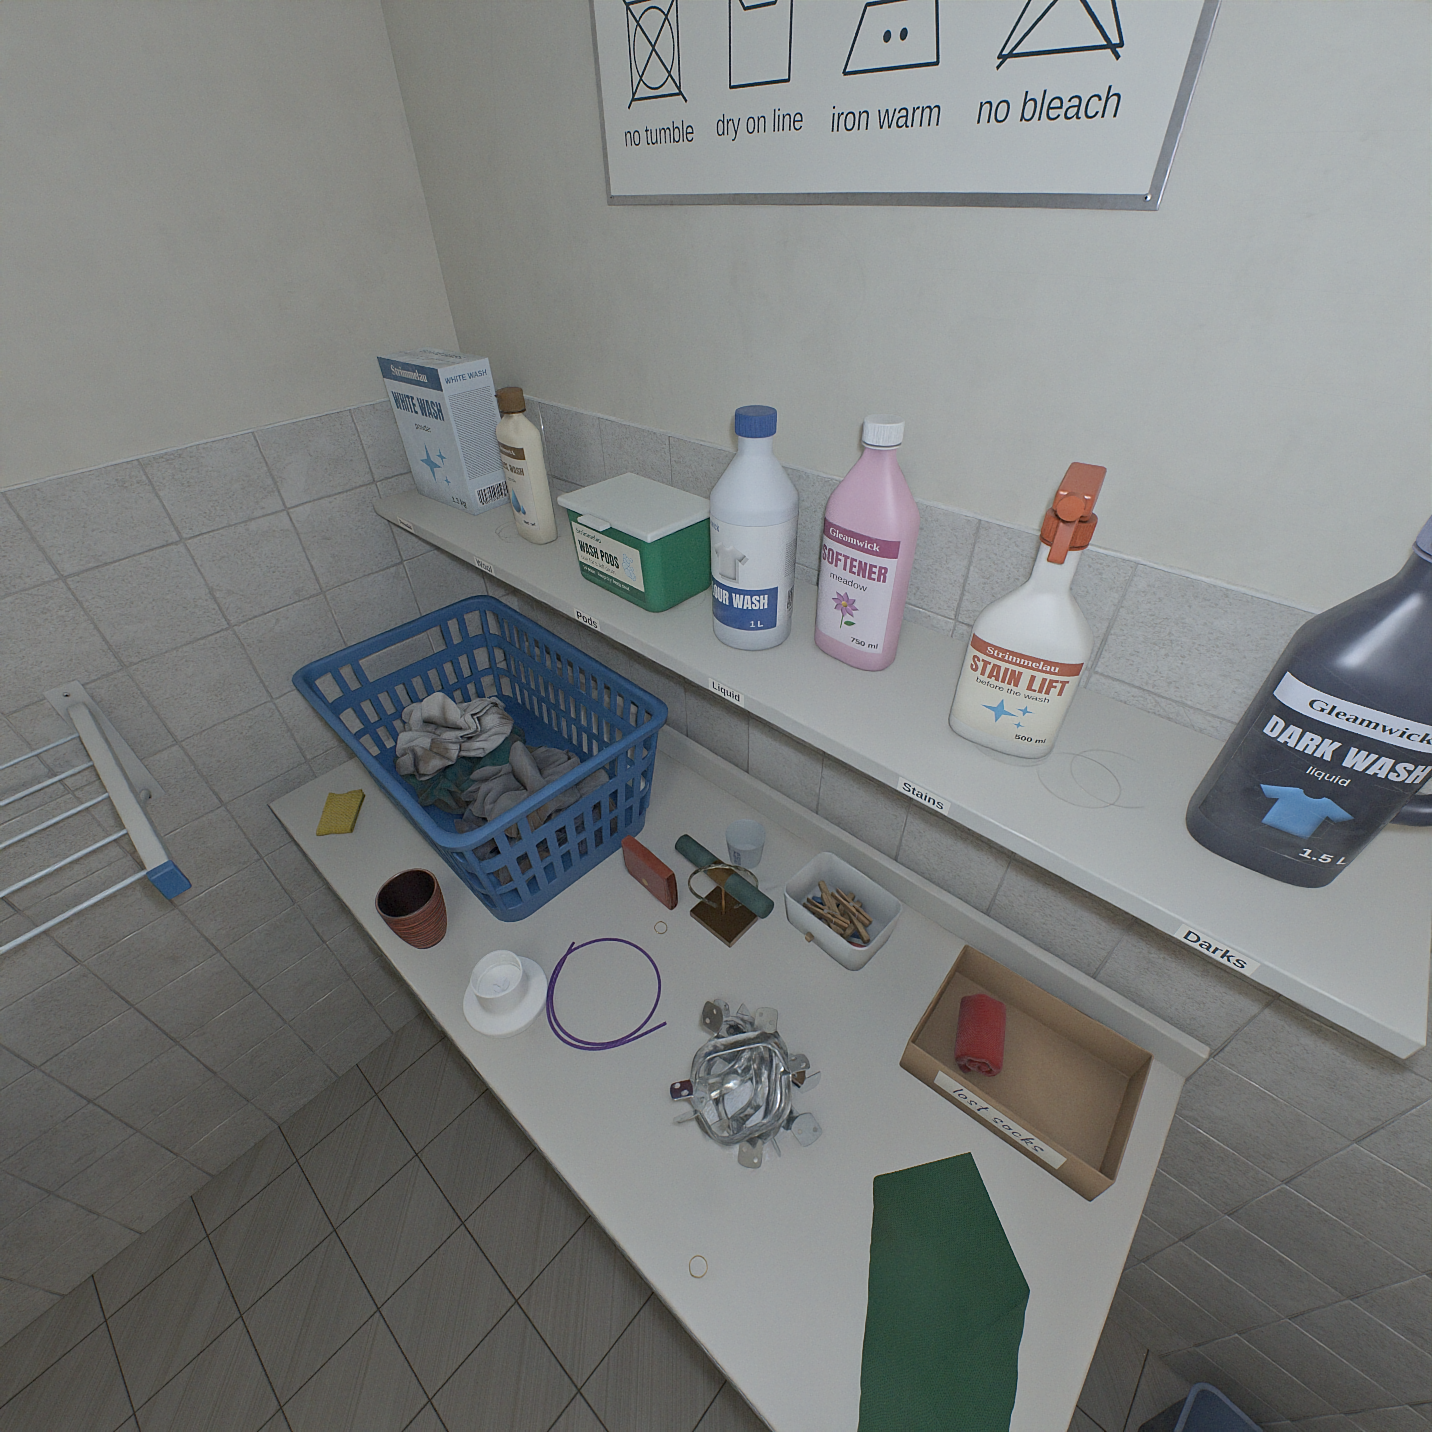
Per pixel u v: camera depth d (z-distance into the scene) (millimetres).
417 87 908
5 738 898
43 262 748
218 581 1020
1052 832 529
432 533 1008
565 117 771
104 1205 1304
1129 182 470
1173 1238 1026
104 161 750
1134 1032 823
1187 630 592
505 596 1444
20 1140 1127
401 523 1070
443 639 1371
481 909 1015
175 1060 1298
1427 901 470
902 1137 762
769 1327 633
